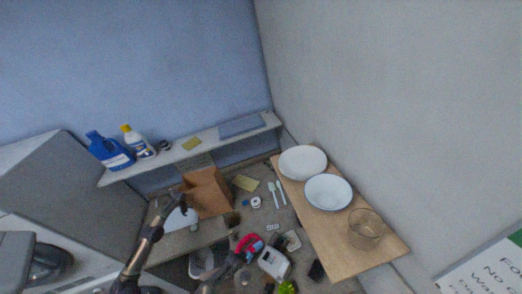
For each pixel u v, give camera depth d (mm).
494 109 219
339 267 451
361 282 844
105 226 1118
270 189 1396
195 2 917
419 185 360
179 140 1317
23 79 918
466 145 260
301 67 685
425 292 452
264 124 1201
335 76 501
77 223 965
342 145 593
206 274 1619
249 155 1628
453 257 342
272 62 1016
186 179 1251
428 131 305
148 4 876
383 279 626
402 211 431
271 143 1613
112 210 1209
